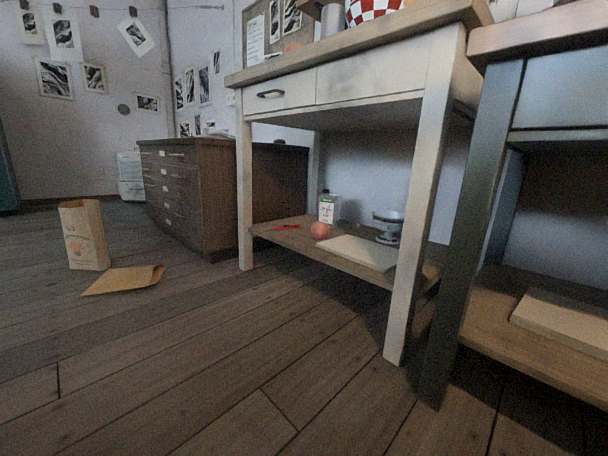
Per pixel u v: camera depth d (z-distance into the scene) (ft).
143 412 1.779
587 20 1.022
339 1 3.612
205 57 7.638
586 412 1.917
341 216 4.905
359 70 2.104
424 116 1.791
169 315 2.849
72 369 2.100
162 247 4.867
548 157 2.755
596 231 2.590
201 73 7.951
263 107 3.063
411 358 2.377
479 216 1.487
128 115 9.081
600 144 1.299
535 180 2.859
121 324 2.667
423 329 2.799
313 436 1.673
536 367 1.485
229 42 6.639
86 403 1.823
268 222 4.234
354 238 3.421
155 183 5.309
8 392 1.876
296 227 3.925
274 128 5.900
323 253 2.955
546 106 1.232
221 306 3.063
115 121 8.859
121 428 1.670
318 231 3.327
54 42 6.871
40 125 7.621
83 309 2.887
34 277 3.545
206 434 1.656
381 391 2.022
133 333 2.546
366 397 1.965
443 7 1.519
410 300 2.087
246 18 5.930
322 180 4.868
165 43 9.107
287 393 1.973
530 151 2.101
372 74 2.030
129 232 5.671
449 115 1.777
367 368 2.241
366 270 2.547
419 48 1.760
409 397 1.980
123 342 2.420
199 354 2.315
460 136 3.306
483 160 1.432
